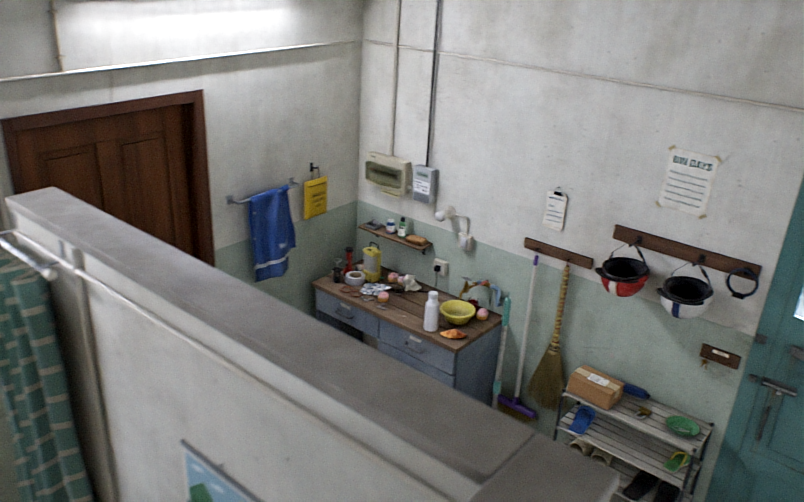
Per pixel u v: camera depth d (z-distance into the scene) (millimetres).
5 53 2604
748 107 2824
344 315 4159
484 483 960
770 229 2905
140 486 1821
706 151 2981
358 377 1147
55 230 1681
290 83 3736
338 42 3899
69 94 2836
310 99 3886
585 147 3341
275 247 3852
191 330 1393
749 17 2729
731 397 3227
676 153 3065
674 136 3051
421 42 3791
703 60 2884
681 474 3302
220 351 1342
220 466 1476
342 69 4010
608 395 3355
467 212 3924
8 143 2698
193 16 3165
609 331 3549
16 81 2664
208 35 3256
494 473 956
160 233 3487
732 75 2829
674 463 3349
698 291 3158
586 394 3447
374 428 1096
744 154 2886
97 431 1911
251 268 3926
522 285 3822
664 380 3426
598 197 3372
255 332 1264
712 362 3238
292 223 3968
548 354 3789
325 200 4143
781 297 2951
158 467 1706
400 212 4264
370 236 4500
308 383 1168
